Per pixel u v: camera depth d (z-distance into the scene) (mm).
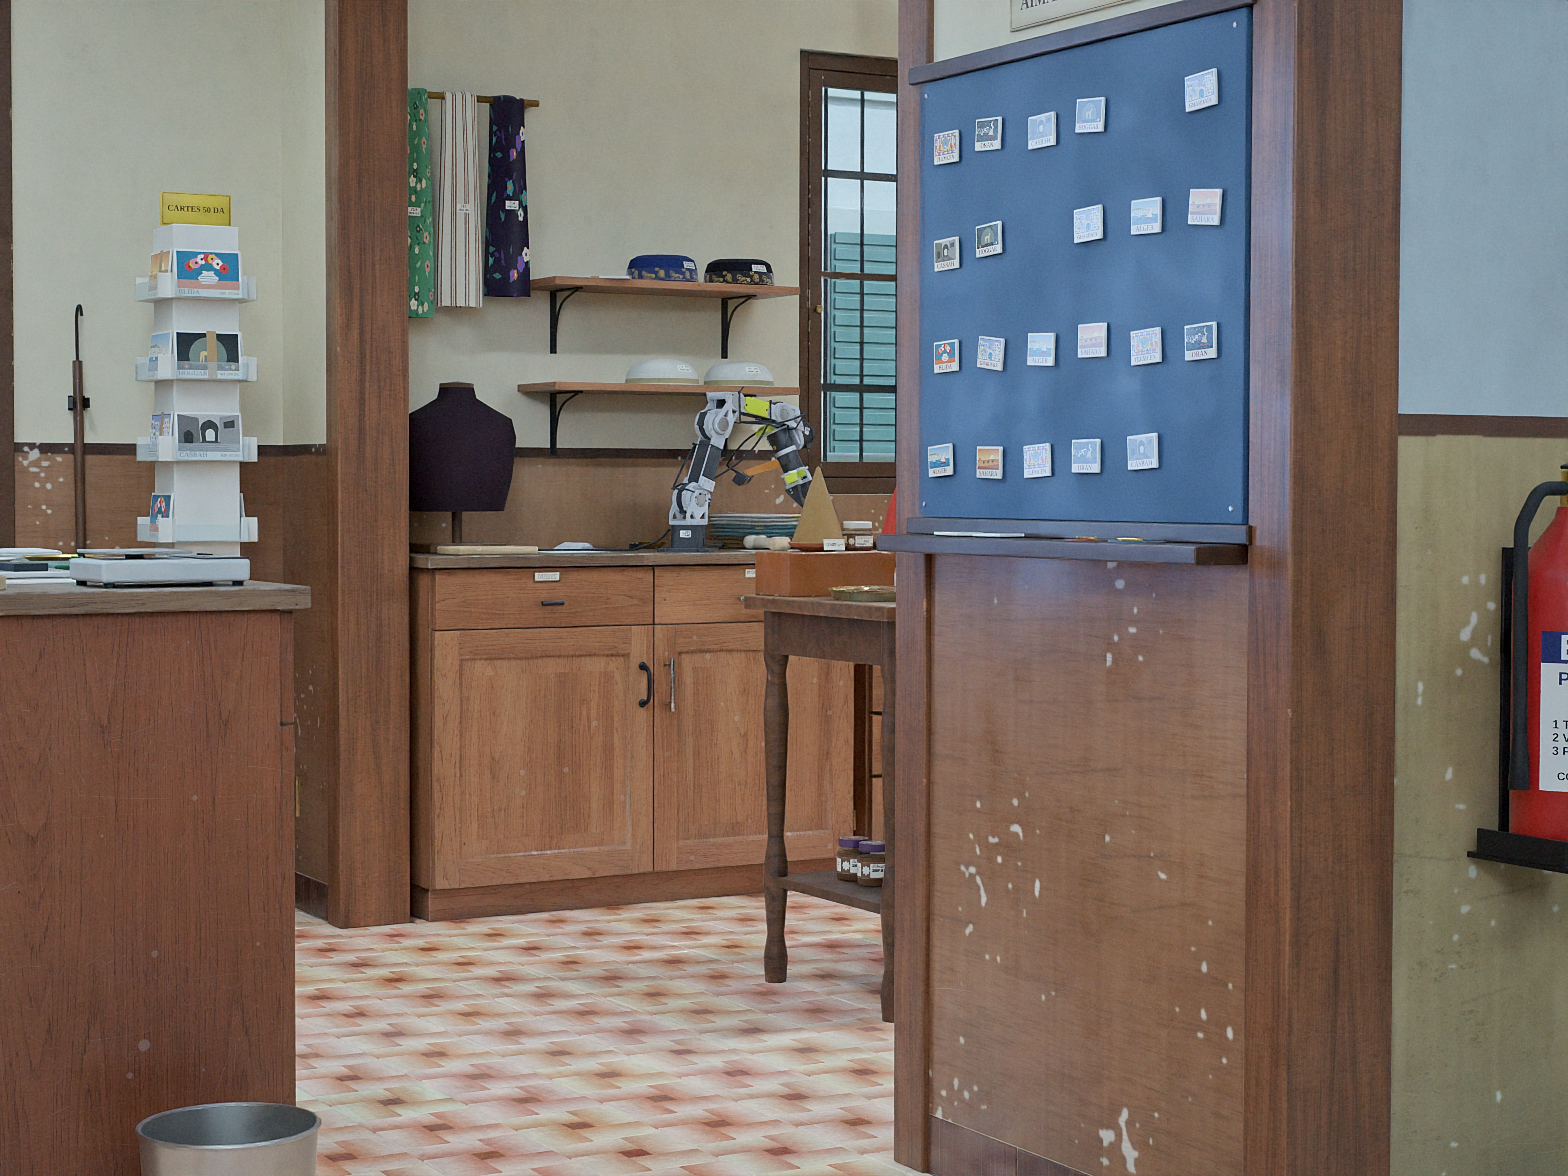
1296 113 3159
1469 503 3365
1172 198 3363
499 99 6508
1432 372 3326
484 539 6632
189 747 3216
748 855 6508
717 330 6949
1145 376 3417
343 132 5978
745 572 6475
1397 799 3319
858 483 7220
